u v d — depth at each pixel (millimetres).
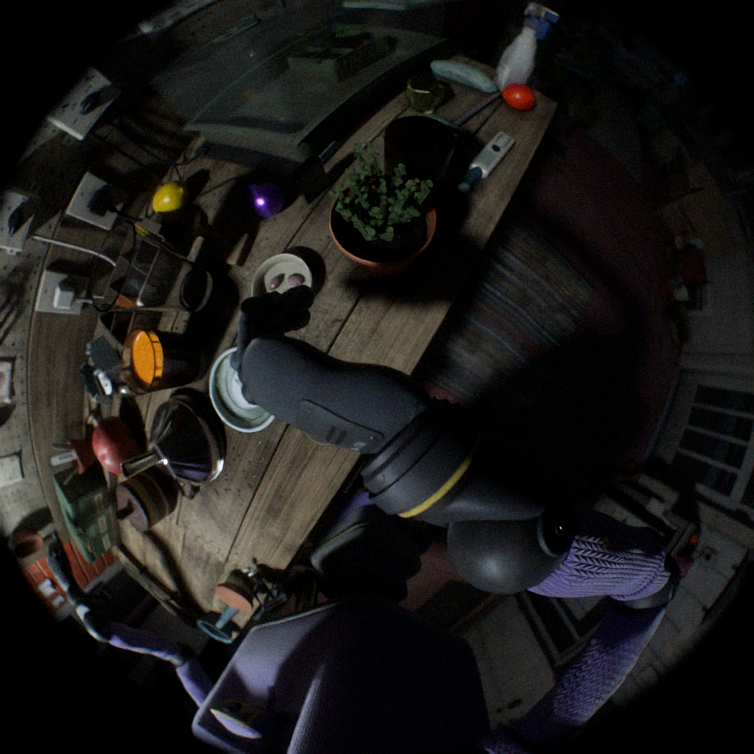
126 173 182
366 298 271
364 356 274
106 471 287
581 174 1093
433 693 136
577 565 81
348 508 717
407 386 107
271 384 104
